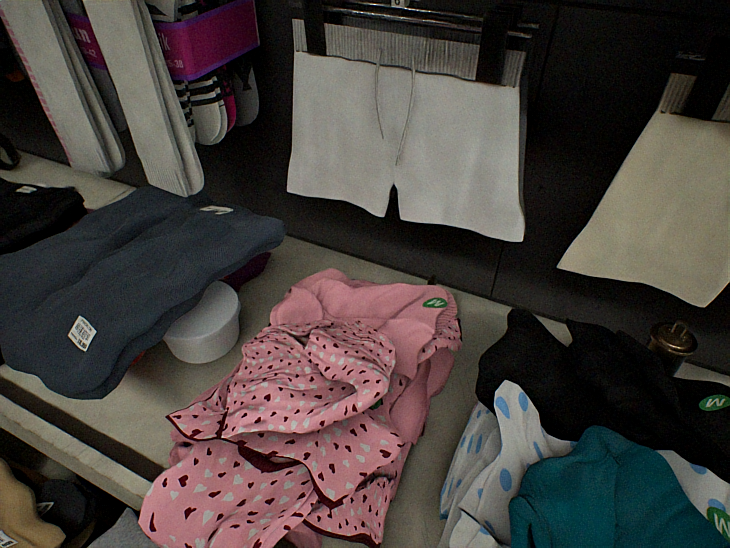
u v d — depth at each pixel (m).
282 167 0.827
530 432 0.476
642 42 0.498
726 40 0.364
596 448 0.439
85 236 0.646
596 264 0.513
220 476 0.475
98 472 0.538
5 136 1.080
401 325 0.624
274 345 0.564
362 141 0.554
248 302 0.800
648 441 0.483
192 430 0.497
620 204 0.463
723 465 0.468
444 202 0.552
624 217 0.469
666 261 0.481
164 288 0.588
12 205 0.743
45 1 0.546
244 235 0.657
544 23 0.526
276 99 0.747
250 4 0.606
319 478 0.454
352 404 0.485
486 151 0.495
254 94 0.666
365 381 0.490
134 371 0.700
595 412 0.512
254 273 0.836
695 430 0.435
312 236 0.898
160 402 0.662
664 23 0.480
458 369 0.699
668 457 0.454
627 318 0.703
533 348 0.583
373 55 0.488
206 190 0.955
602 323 0.728
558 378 0.549
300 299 0.657
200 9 0.555
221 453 0.493
